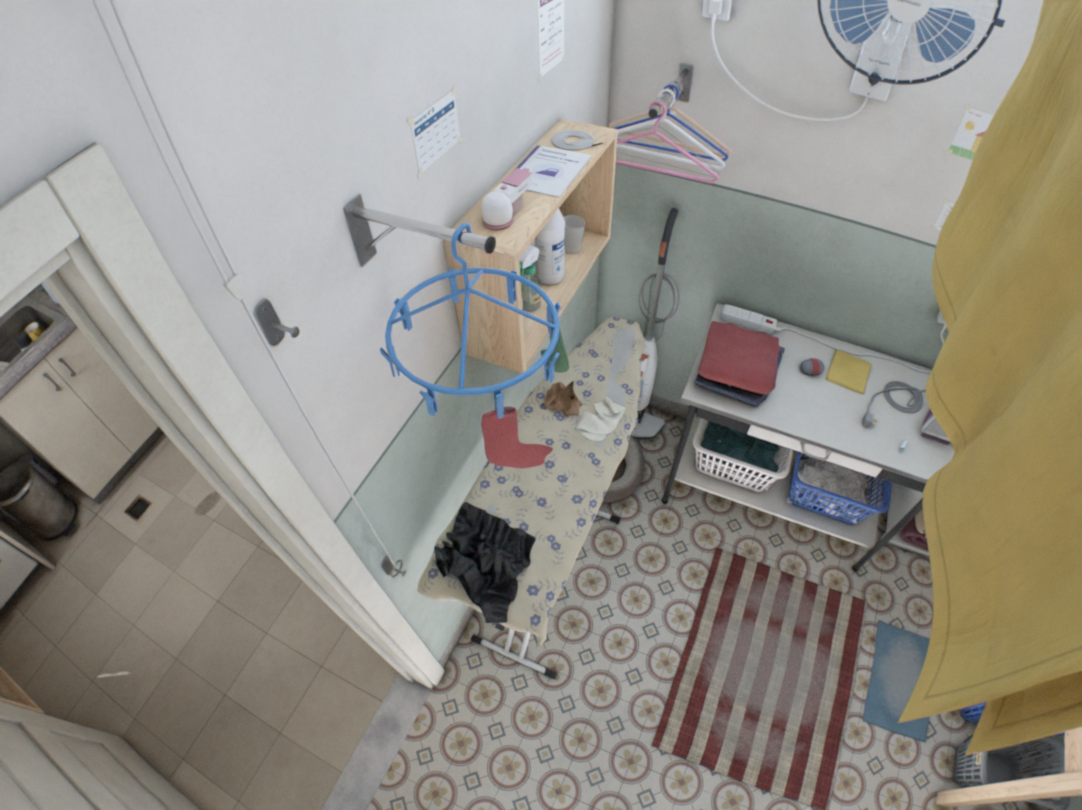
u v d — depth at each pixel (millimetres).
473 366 1537
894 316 1971
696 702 2047
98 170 482
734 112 1702
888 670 2079
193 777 1839
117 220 520
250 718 1998
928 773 1817
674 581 2365
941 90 1380
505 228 1191
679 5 1529
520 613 1422
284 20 634
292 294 827
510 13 1106
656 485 2662
